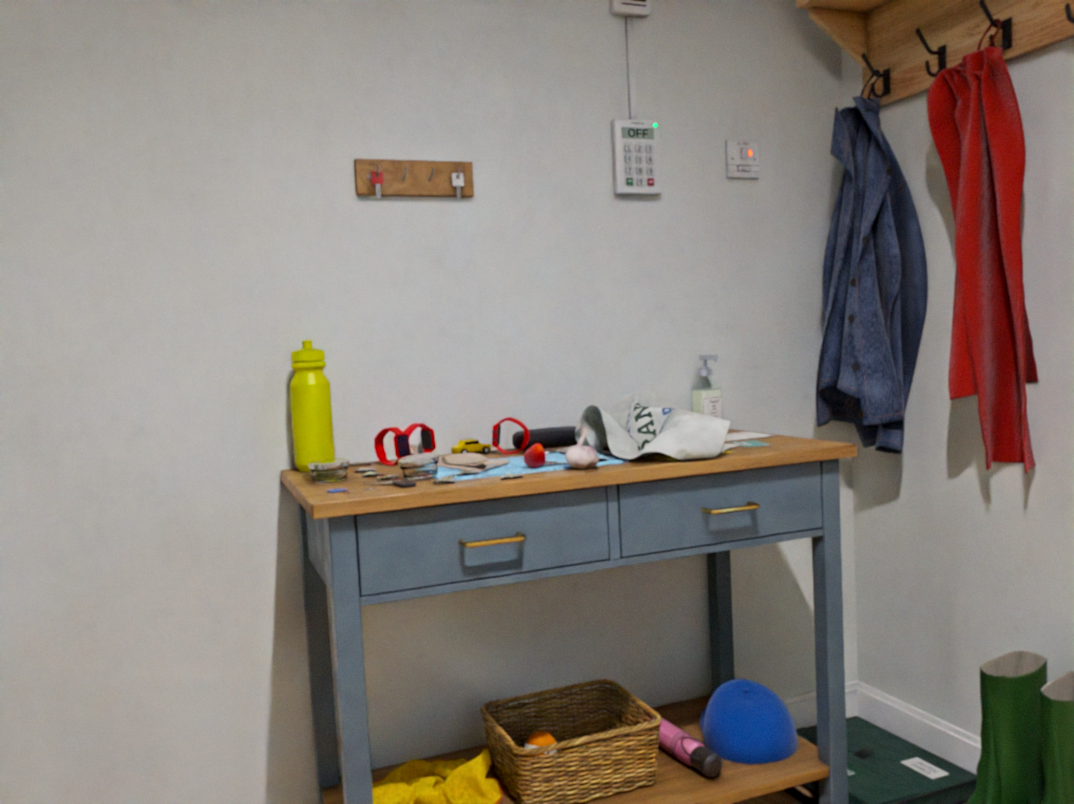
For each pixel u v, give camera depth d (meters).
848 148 2.002
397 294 1.815
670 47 2.017
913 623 2.106
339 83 1.753
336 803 1.683
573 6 1.926
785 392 2.176
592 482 1.486
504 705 1.943
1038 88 1.705
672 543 1.574
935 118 1.803
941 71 1.779
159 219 1.645
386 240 1.801
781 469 1.652
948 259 1.933
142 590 1.664
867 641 2.257
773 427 2.168
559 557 1.495
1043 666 1.690
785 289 2.162
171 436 1.670
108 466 1.633
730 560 2.140
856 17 2.067
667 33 2.013
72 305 1.600
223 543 1.713
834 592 1.708
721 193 2.084
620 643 2.041
